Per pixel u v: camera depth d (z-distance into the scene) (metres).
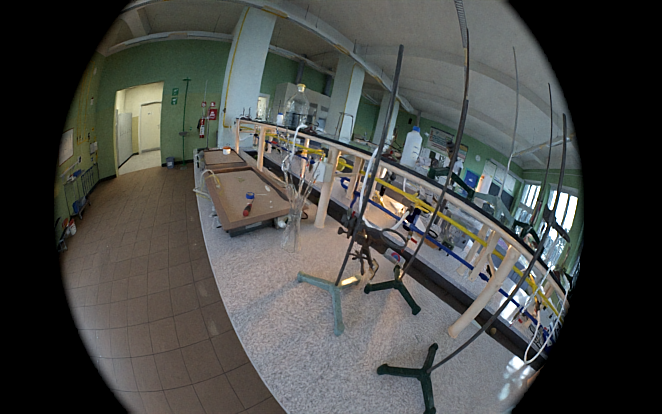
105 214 1.114
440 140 6.812
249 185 1.166
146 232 1.425
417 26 1.578
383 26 2.043
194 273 1.329
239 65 1.934
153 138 4.312
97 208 1.029
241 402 0.559
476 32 0.744
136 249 1.138
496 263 1.530
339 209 1.427
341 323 0.464
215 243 0.668
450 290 0.779
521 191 3.424
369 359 0.385
